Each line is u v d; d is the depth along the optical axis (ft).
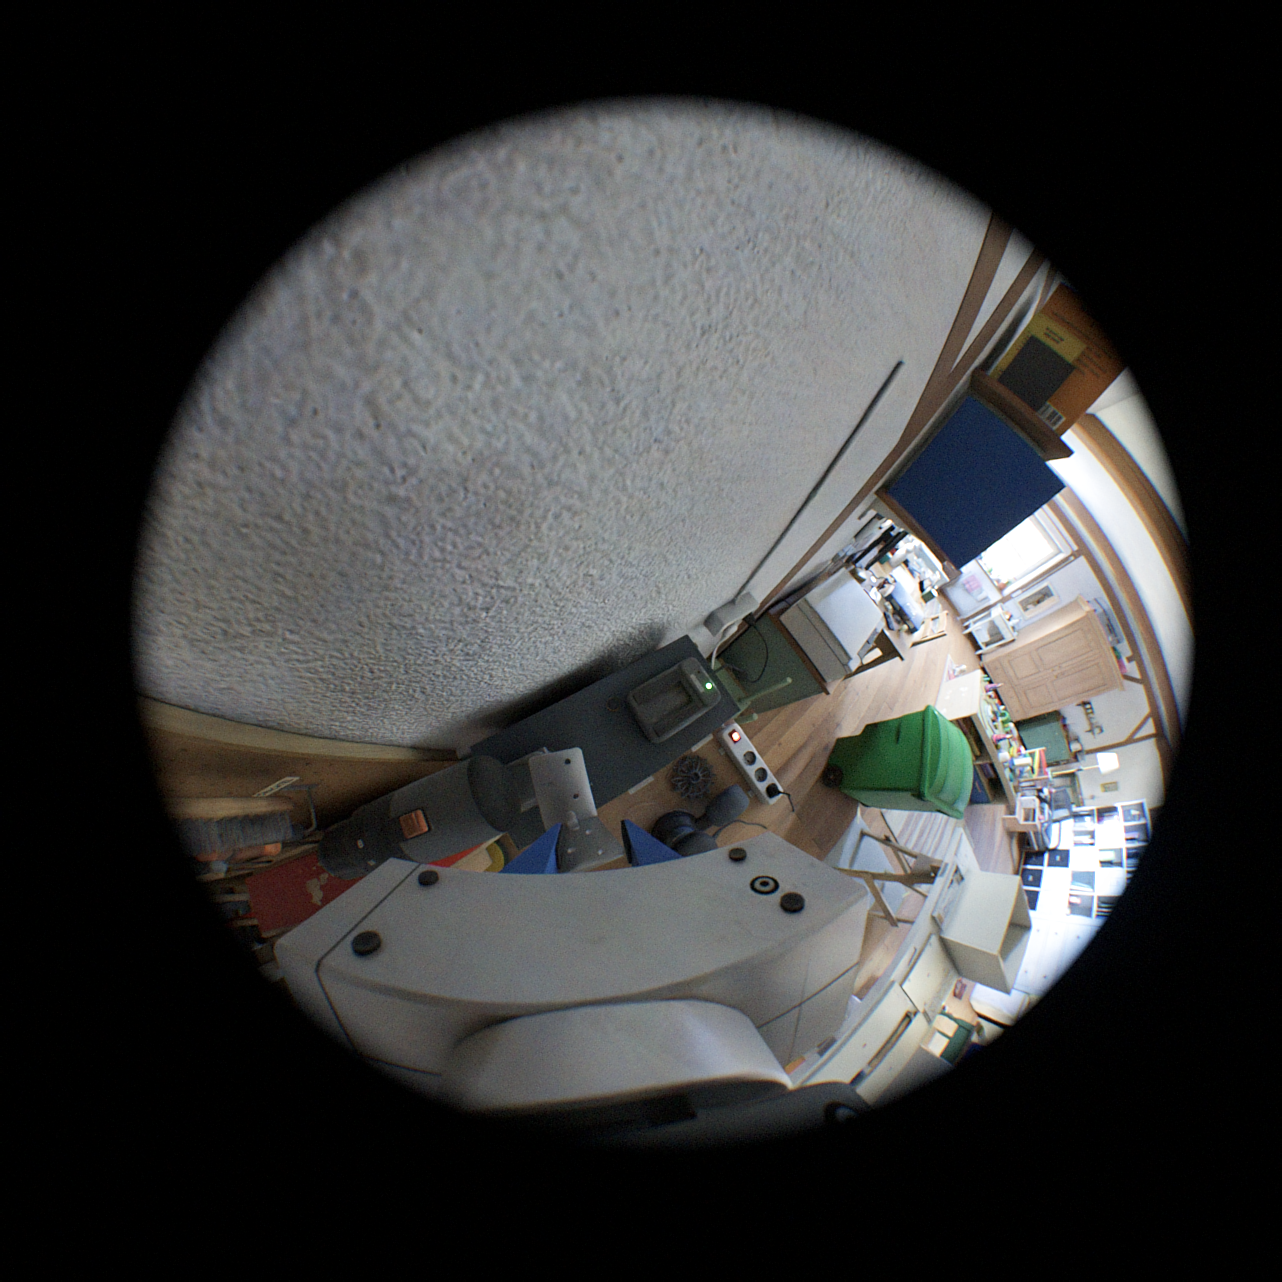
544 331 0.176
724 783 1.774
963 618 9.714
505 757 0.906
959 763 2.401
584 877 0.173
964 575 9.023
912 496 1.424
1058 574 4.436
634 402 0.322
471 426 0.225
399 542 0.271
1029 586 5.896
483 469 0.283
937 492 1.238
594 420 0.318
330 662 0.292
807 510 1.157
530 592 0.570
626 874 0.182
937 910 1.317
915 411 0.759
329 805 0.509
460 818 0.306
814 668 3.096
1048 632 4.842
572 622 0.809
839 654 2.677
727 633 1.806
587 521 0.497
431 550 0.322
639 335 0.228
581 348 0.215
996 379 0.525
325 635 0.256
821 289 0.208
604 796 0.922
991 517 0.956
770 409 0.459
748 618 1.897
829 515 1.469
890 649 3.795
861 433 0.679
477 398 0.201
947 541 1.318
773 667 3.844
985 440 0.774
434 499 0.266
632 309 0.192
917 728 3.086
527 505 0.381
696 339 0.261
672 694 1.093
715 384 0.351
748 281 0.188
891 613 4.056
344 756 0.417
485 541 0.383
